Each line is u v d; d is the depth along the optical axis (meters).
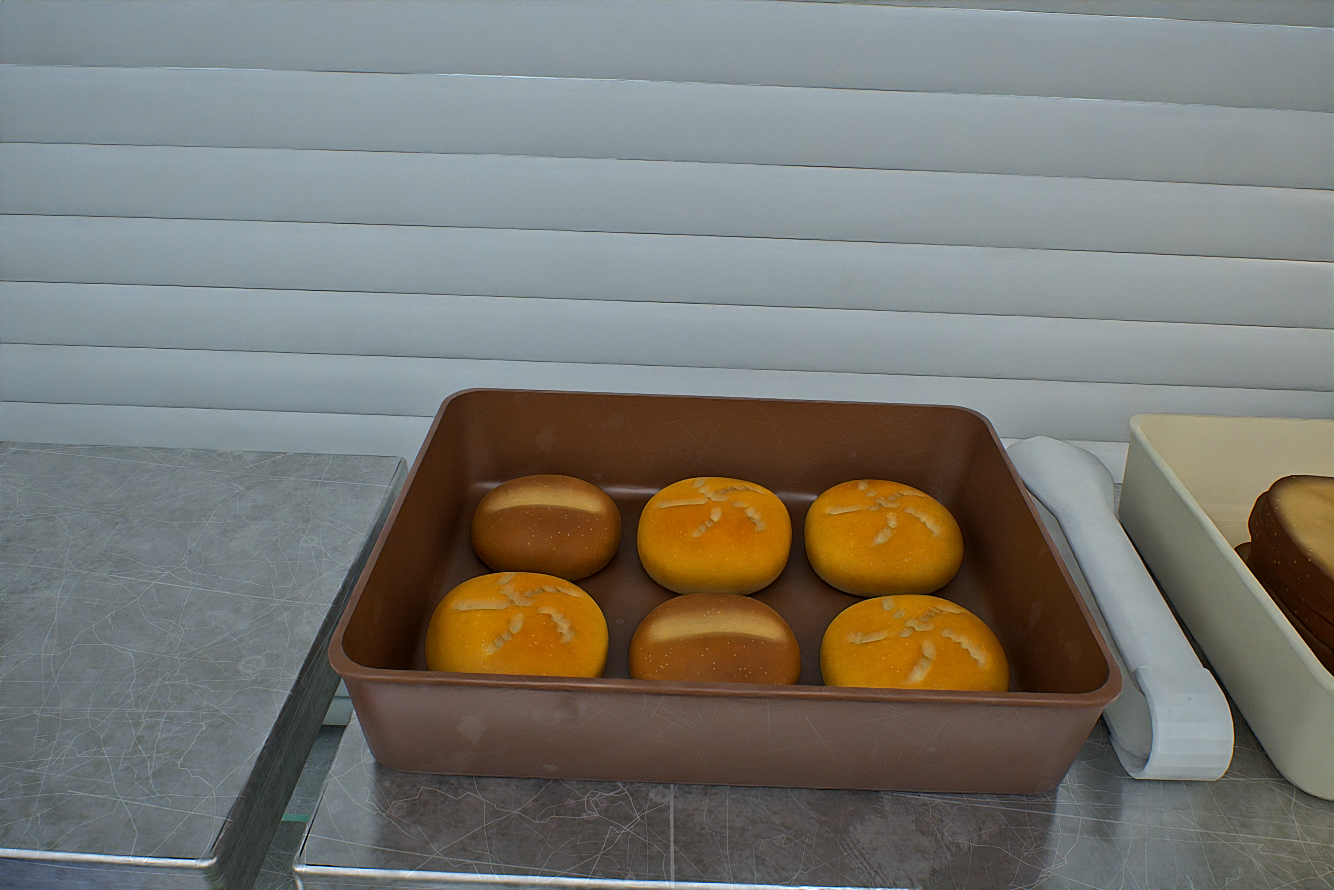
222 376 0.799
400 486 0.647
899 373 0.789
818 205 0.717
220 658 0.491
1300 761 0.426
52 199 0.725
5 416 0.823
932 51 0.661
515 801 0.423
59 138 0.704
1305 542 0.494
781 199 0.715
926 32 0.655
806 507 0.620
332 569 0.556
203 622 0.514
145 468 0.639
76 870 0.393
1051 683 0.456
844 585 0.535
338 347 0.785
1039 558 0.486
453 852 0.399
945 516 0.552
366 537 0.584
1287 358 0.771
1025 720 0.397
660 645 0.458
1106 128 0.684
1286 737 0.432
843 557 0.530
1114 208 0.713
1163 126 0.683
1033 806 0.428
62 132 0.700
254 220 0.737
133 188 0.720
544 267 0.746
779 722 0.401
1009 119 0.683
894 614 0.476
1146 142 0.688
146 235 0.739
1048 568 0.475
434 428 0.557
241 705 0.464
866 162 0.702
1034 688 0.473
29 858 0.390
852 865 0.400
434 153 0.708
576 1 0.652
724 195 0.715
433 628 0.462
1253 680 0.459
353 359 0.792
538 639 0.447
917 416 0.601
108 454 0.653
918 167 0.704
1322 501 0.528
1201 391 0.791
